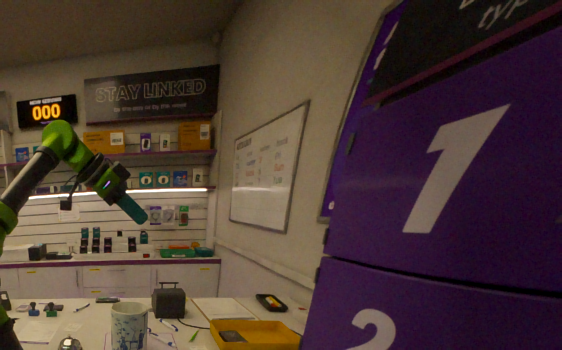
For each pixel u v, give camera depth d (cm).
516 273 33.9
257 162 163.5
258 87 160.7
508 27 37.0
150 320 122.4
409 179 43.3
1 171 281.5
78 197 280.7
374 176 48.4
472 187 37.2
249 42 171.7
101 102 240.0
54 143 49.1
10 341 46.9
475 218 36.8
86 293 269.5
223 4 187.2
